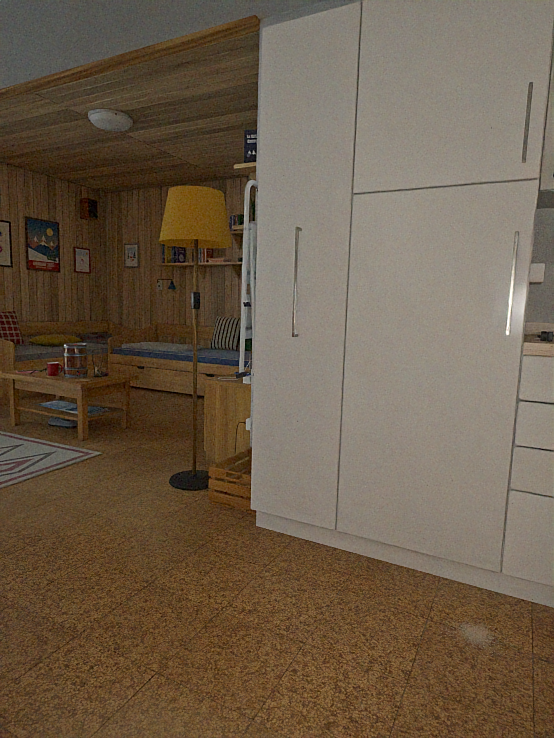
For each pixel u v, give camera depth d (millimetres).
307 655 1356
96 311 6457
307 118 1772
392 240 1674
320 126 1752
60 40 2697
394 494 1766
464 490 1648
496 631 1483
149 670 1282
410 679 1280
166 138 4252
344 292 1775
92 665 1294
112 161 5005
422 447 1700
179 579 1710
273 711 1165
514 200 1488
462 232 1567
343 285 1774
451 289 1600
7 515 2171
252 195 5418
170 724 1121
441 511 1692
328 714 1161
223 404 2915
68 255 5989
